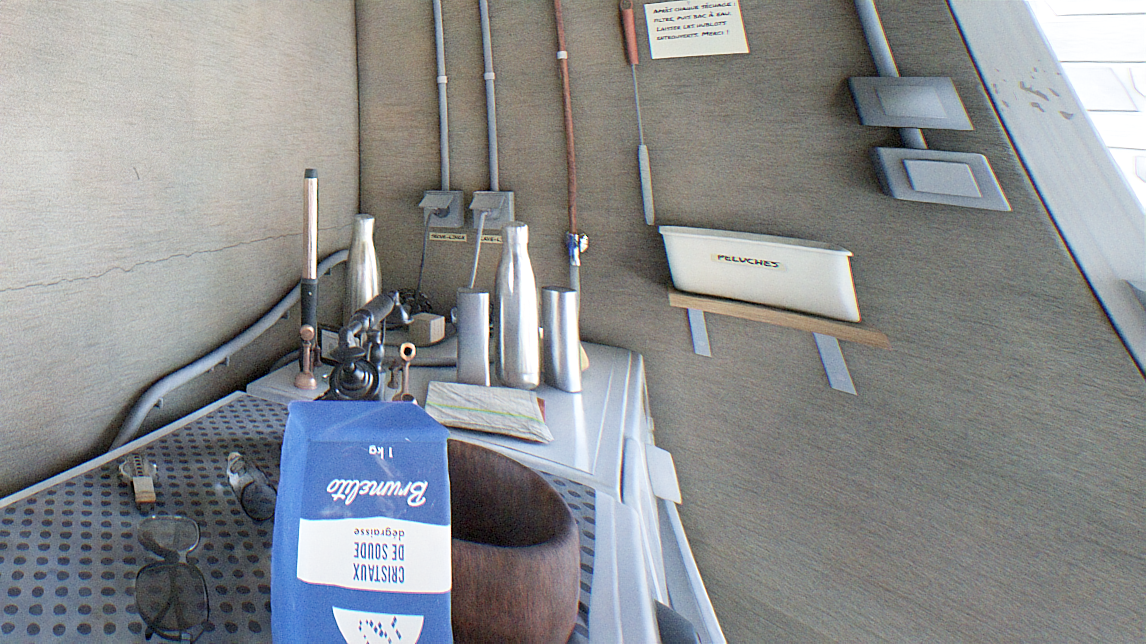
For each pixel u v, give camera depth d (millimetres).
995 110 841
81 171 851
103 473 645
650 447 765
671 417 979
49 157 814
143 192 933
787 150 943
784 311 844
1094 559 769
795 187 931
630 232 1070
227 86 1126
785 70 961
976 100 845
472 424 733
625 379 889
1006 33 845
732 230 970
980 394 813
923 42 878
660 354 1003
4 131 769
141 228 920
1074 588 774
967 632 808
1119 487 764
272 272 1162
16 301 742
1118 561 762
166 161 980
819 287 831
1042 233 804
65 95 849
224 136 1100
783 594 887
